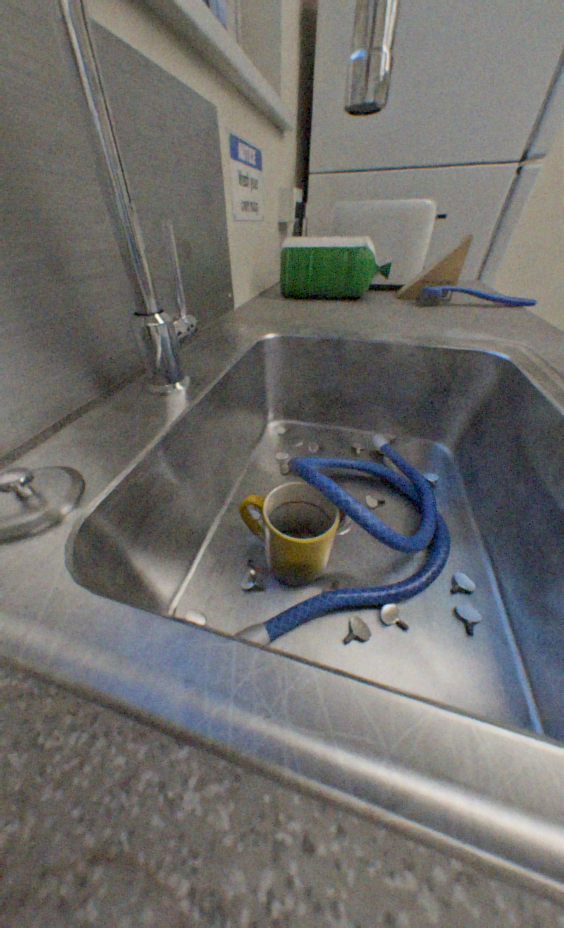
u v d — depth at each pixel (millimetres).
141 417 288
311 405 556
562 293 1370
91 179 281
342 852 89
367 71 154
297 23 728
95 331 314
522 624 275
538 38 650
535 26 642
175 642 133
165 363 306
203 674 123
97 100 195
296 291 701
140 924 81
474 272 932
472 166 794
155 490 264
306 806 96
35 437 267
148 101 330
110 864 88
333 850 90
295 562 287
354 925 80
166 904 83
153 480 259
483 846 87
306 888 85
